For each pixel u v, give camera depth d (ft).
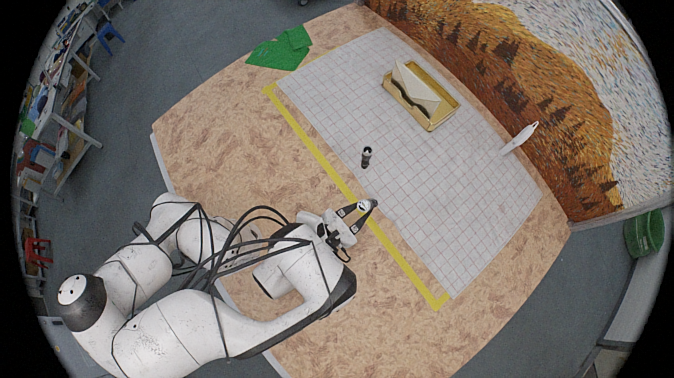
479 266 2.600
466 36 2.631
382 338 2.415
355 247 2.700
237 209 2.822
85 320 0.518
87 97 6.554
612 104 1.334
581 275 4.527
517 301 2.453
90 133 5.973
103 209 5.186
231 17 7.038
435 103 2.641
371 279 2.603
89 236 4.946
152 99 6.146
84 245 4.859
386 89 3.219
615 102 1.283
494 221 2.740
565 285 4.503
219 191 2.884
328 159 2.975
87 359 1.820
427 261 2.639
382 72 3.328
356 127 3.084
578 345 3.906
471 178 2.893
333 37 3.547
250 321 0.984
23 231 3.692
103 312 0.641
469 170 2.922
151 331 0.678
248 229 2.515
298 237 1.362
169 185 2.924
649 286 2.676
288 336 1.043
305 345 2.400
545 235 2.667
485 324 2.402
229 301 2.536
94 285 0.663
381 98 3.200
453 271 2.598
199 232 1.499
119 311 0.788
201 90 3.325
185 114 3.214
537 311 4.392
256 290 2.570
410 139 3.032
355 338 2.422
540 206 2.778
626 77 0.994
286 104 3.196
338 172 2.931
